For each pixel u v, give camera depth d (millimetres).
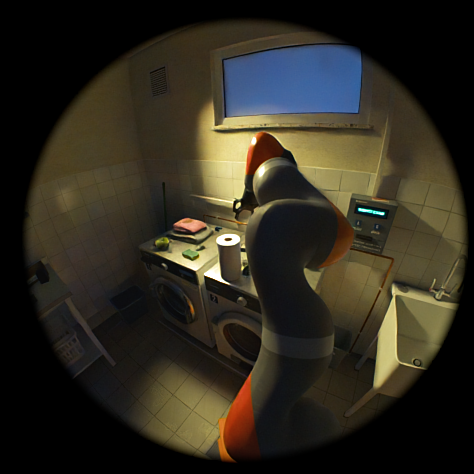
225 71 1203
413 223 983
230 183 1509
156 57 1327
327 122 1036
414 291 1074
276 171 468
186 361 1596
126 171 1823
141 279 2275
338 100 976
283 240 320
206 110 1340
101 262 1810
